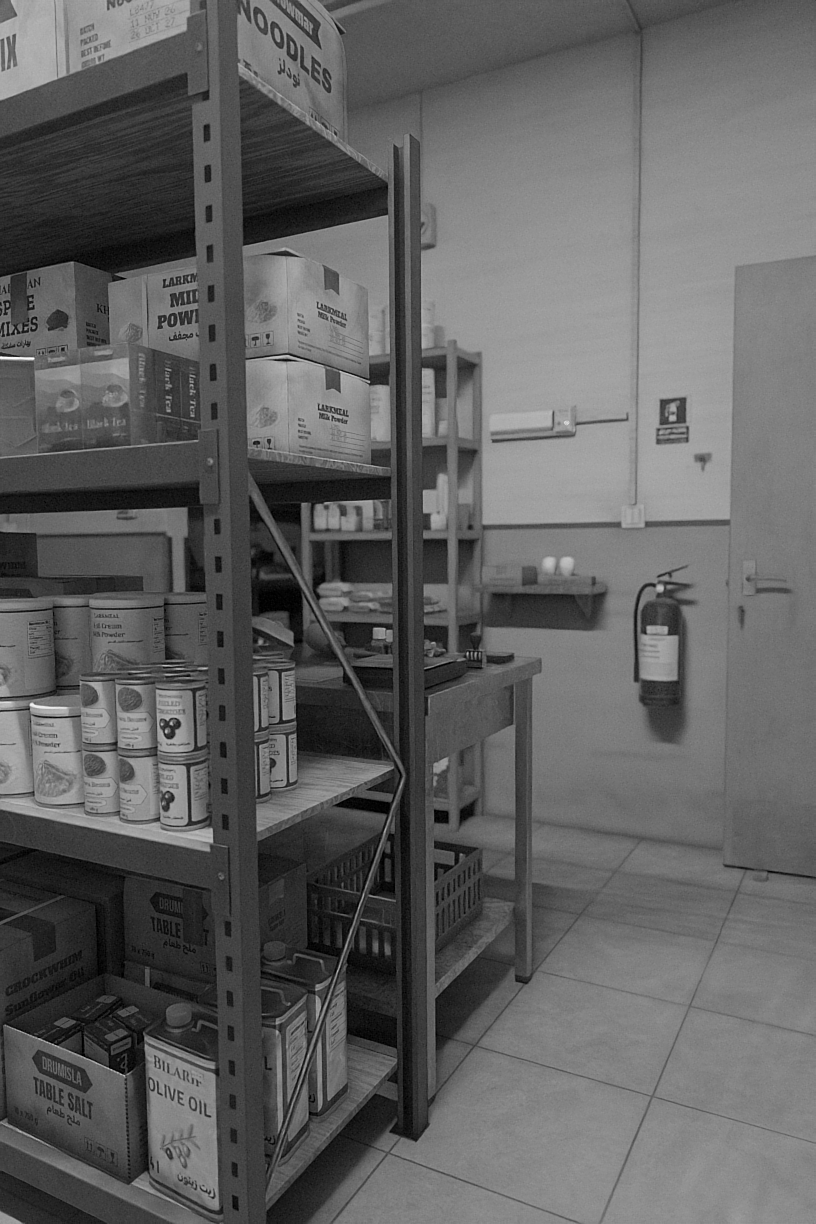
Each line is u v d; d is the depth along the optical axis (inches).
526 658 87.68
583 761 137.43
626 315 129.09
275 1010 56.03
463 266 140.67
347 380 61.88
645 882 116.30
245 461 46.11
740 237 120.97
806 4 115.05
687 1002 85.76
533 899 111.06
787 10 116.15
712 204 122.35
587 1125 67.73
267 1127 55.71
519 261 136.20
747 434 115.65
